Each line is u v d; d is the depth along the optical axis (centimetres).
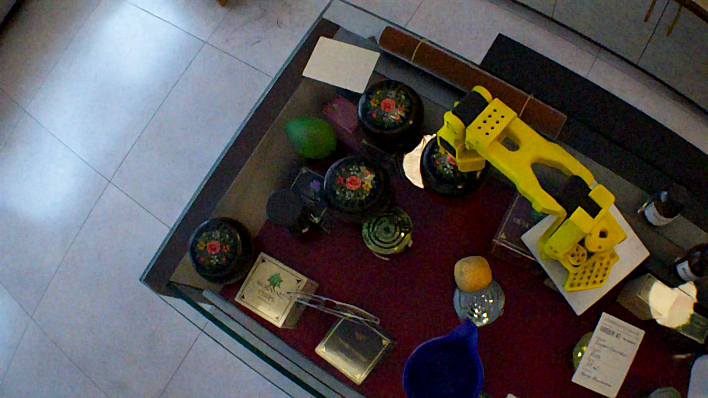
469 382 74.2
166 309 177.7
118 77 204.3
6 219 199.2
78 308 183.6
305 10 196.3
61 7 221.7
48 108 208.0
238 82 193.6
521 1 172.0
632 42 152.3
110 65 206.7
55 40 217.0
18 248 194.7
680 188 66.4
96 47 210.7
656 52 147.9
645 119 164.8
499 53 179.0
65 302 185.1
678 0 115.9
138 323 178.2
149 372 173.4
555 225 67.6
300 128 83.3
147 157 192.9
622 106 167.2
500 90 80.4
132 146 195.2
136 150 194.5
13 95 214.5
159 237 184.4
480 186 78.7
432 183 79.1
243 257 81.1
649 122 164.3
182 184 187.7
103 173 194.8
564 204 54.2
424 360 76.5
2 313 189.4
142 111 198.1
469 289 75.6
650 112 165.4
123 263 184.5
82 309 183.2
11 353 184.5
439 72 84.0
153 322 177.4
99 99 203.5
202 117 192.7
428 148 79.4
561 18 166.3
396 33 85.6
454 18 185.4
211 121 191.6
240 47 197.1
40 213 196.3
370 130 82.4
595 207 53.5
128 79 203.1
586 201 53.8
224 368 169.6
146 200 188.7
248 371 168.1
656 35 141.1
